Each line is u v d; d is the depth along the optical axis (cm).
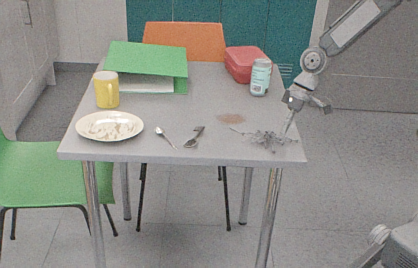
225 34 321.2
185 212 246.0
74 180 180.3
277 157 138.5
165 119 155.0
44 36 336.4
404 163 292.0
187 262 216.9
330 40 128.1
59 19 363.9
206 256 220.4
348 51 324.8
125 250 221.8
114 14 360.9
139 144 141.7
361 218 247.1
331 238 233.6
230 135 148.0
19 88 294.6
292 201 256.8
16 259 214.6
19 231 229.8
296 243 229.8
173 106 162.8
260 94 170.2
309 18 313.8
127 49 182.0
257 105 165.7
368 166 287.8
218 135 147.7
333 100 345.5
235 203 253.6
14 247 220.8
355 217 247.6
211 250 223.8
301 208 252.1
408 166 289.4
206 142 144.0
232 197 257.9
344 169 284.8
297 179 274.0
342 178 276.4
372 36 317.5
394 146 308.4
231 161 137.6
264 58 167.7
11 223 234.3
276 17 313.9
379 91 338.6
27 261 213.9
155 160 137.9
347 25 125.1
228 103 166.1
